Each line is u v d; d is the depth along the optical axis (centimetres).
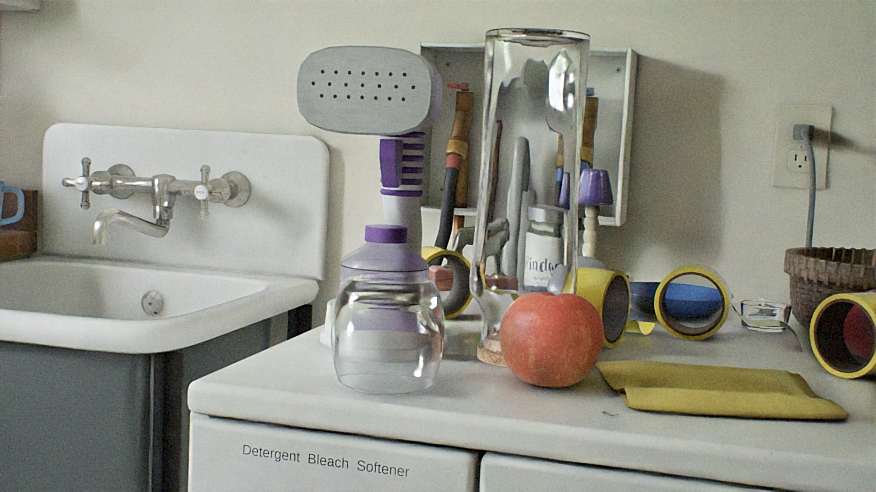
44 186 176.2
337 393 81.1
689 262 152.2
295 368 88.7
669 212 152.4
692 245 151.9
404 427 78.0
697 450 72.6
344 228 165.7
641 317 123.3
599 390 86.4
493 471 76.4
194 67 170.1
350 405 79.2
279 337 170.3
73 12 174.9
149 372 126.3
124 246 173.2
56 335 123.0
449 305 117.2
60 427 127.5
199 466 82.7
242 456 81.6
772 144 147.8
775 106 147.3
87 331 122.1
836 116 145.3
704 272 109.3
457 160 151.1
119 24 172.9
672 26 150.0
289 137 164.1
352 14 162.3
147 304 164.8
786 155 146.9
